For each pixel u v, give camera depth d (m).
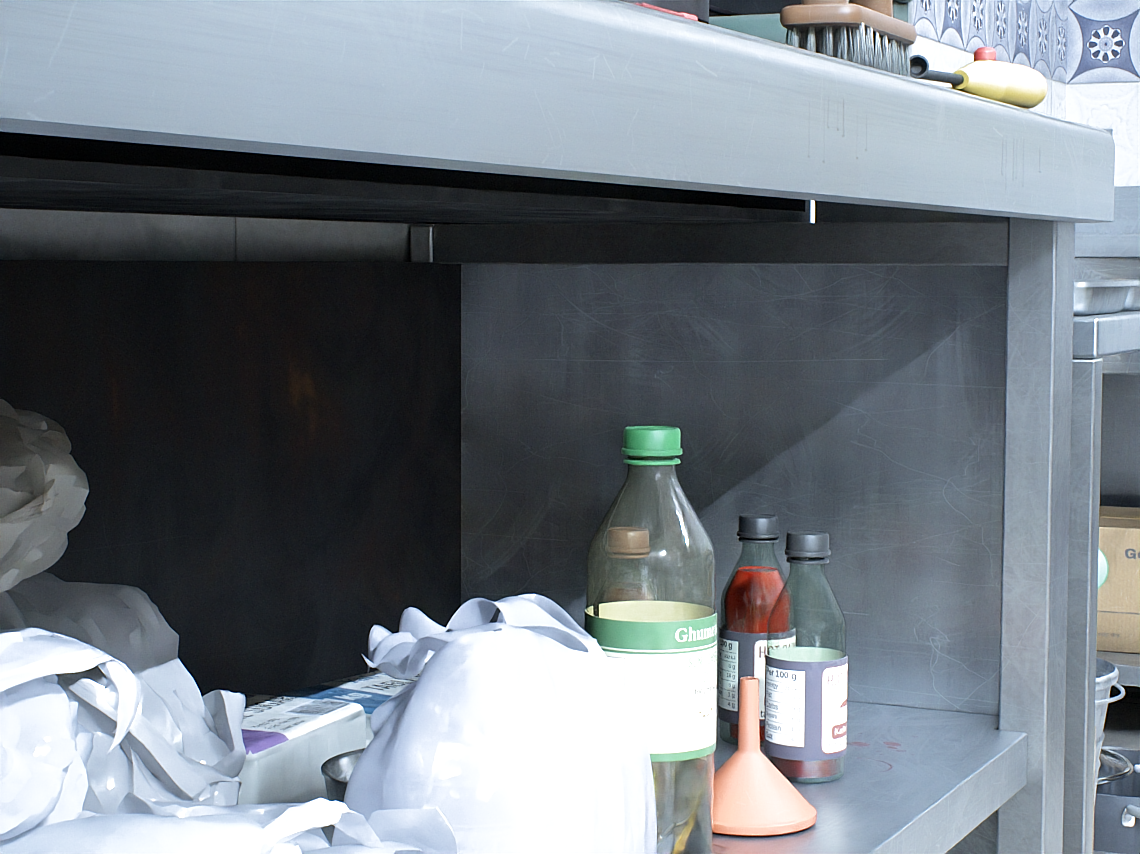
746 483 1.890
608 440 1.946
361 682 1.676
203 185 1.069
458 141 0.771
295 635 1.772
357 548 1.854
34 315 1.468
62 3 0.575
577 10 0.854
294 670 1.773
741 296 1.881
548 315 1.964
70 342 1.503
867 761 1.635
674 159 0.945
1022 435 1.725
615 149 0.890
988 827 1.814
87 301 1.518
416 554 1.945
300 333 1.763
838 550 1.857
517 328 1.979
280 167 1.239
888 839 1.413
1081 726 1.877
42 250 1.526
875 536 1.841
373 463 1.873
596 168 0.874
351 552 1.846
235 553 1.691
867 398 1.837
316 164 1.273
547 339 1.966
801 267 1.855
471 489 2.011
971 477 1.801
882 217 1.830
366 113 0.714
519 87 0.811
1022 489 1.727
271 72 0.664
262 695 1.564
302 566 1.778
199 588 1.650
